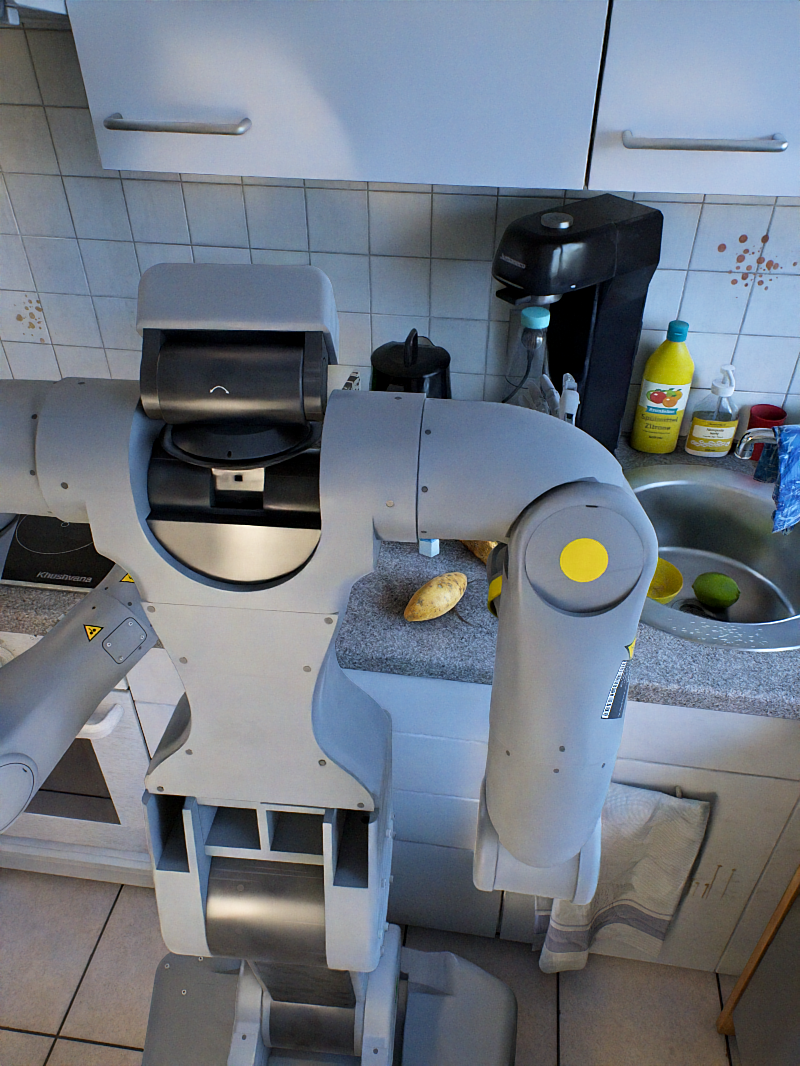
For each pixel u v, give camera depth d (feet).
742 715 3.668
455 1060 3.869
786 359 4.658
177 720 2.348
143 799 2.297
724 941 4.818
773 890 4.438
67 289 5.054
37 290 5.089
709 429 4.763
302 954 2.489
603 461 1.779
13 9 2.964
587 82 3.030
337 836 2.377
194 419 1.795
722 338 4.637
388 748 2.477
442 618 3.855
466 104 3.131
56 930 5.604
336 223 4.561
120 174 4.581
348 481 1.744
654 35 2.916
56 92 4.367
